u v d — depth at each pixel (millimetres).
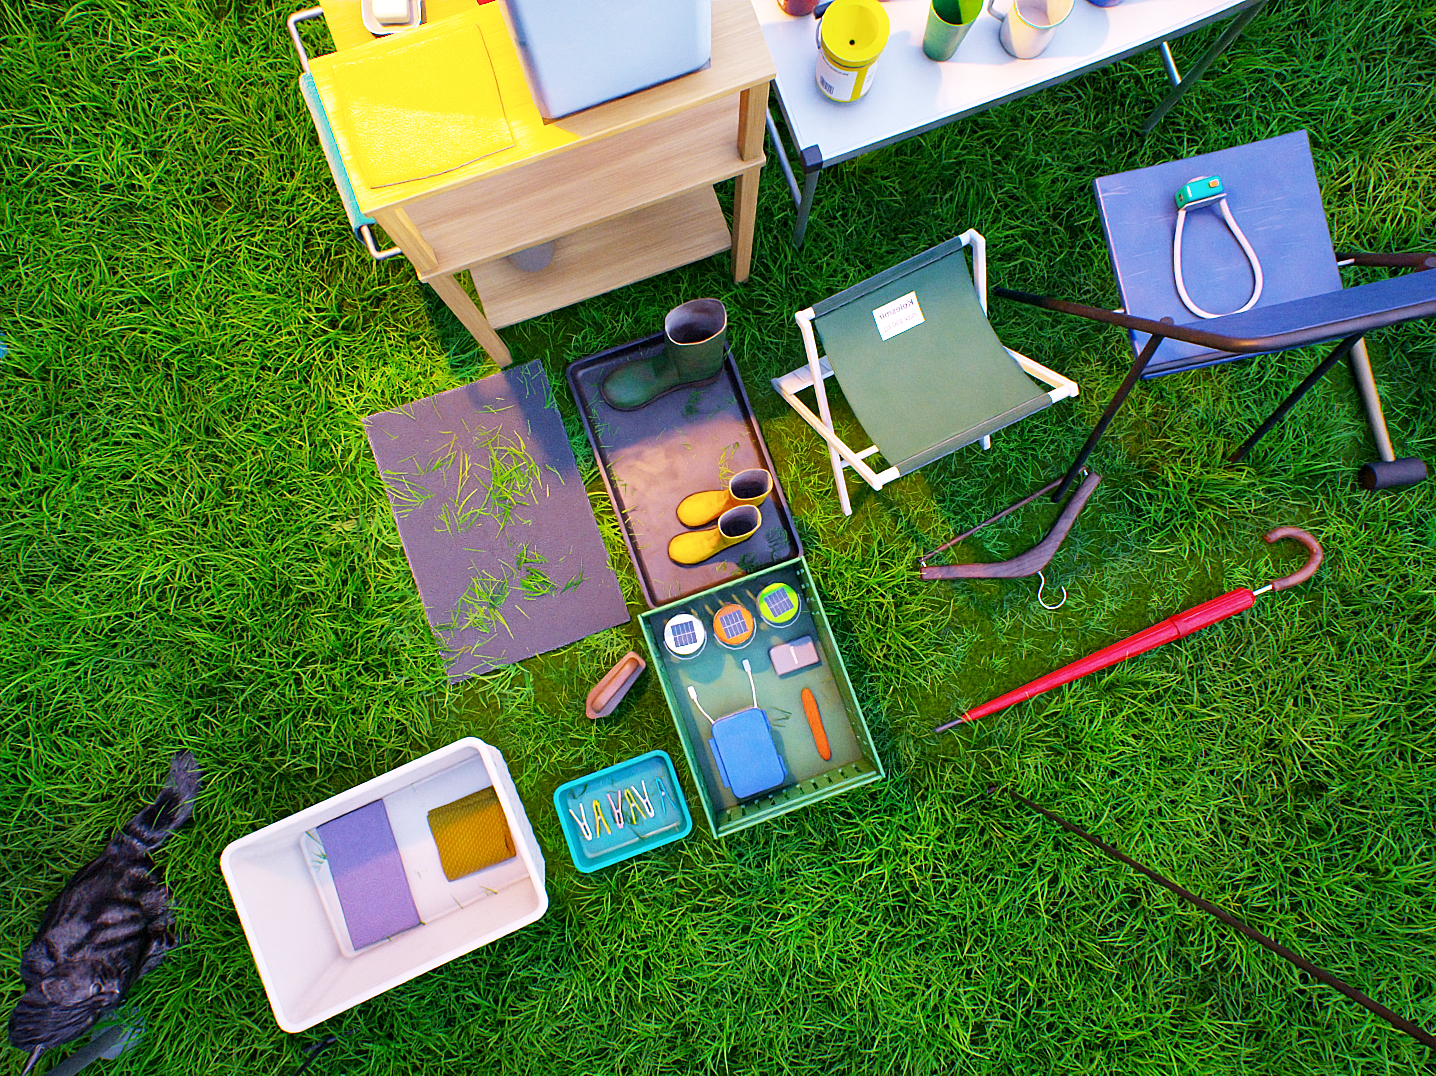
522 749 1982
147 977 1912
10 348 1999
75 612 1968
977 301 1676
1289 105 2071
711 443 2035
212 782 1932
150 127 2058
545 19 1058
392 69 1262
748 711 1895
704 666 1995
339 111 1263
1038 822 1939
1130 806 1941
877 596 1993
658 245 1913
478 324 1772
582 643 2001
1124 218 1616
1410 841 1946
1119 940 1944
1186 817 1949
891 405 1654
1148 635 1972
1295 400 1790
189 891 1935
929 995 1936
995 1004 1899
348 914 1947
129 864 1870
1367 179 2039
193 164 2052
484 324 1790
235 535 2000
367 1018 1922
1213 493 2000
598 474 2025
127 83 2045
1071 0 1428
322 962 1881
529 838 1881
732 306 2021
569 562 2011
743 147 1471
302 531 1985
